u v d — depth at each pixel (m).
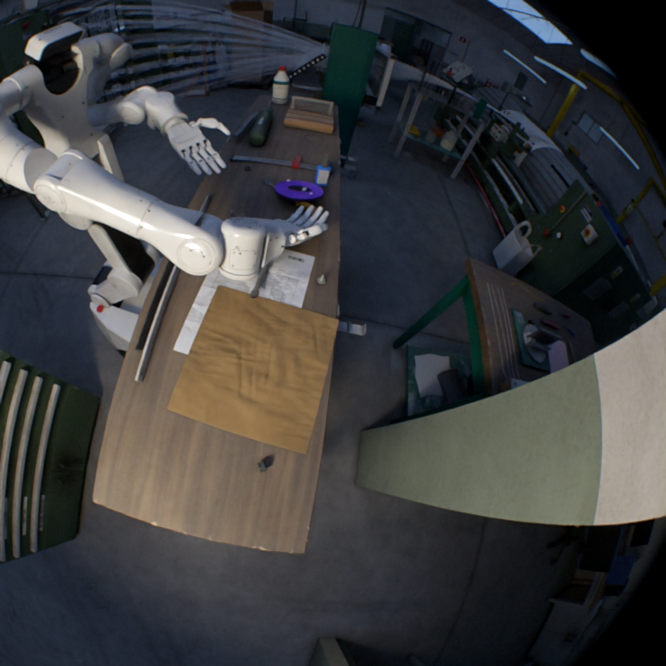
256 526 0.400
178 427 0.454
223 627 0.992
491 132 1.842
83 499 1.215
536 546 1.078
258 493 0.422
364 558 1.186
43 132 0.371
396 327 1.696
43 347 1.528
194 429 0.455
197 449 0.443
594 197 0.798
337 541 1.228
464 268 1.950
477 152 3.139
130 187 0.370
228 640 0.953
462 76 1.980
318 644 0.925
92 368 1.503
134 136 2.543
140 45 1.909
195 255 0.419
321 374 0.499
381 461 1.104
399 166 2.455
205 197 0.657
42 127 0.351
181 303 0.539
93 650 0.751
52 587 0.926
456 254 2.002
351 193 2.164
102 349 1.550
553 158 1.332
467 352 1.663
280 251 0.501
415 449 0.855
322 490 1.333
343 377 1.562
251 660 0.890
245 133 0.805
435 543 1.200
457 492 0.564
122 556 1.116
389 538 1.228
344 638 0.965
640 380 0.117
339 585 1.123
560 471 0.264
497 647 0.667
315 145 0.790
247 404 0.473
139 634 0.901
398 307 1.753
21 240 1.899
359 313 1.717
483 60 2.775
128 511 0.392
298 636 0.981
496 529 1.195
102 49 0.287
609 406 0.184
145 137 2.513
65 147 0.426
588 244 0.925
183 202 2.027
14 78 0.157
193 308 0.535
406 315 1.734
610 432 0.169
